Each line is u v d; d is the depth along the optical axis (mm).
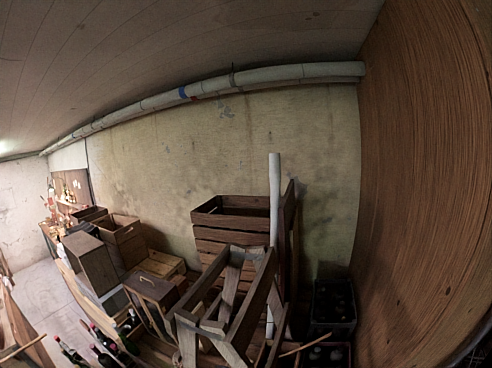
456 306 101
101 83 792
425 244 266
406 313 252
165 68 833
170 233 1514
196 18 460
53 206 2171
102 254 845
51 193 2831
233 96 1107
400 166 439
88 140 1809
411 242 336
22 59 268
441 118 213
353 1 323
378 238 594
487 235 80
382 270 493
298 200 1083
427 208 281
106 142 1653
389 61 392
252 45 695
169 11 396
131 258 1295
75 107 1022
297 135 1018
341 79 781
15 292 1140
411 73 291
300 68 737
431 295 185
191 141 1270
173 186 1400
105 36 417
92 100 1010
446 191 211
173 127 1306
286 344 571
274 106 1032
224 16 467
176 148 1327
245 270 891
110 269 875
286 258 678
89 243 851
